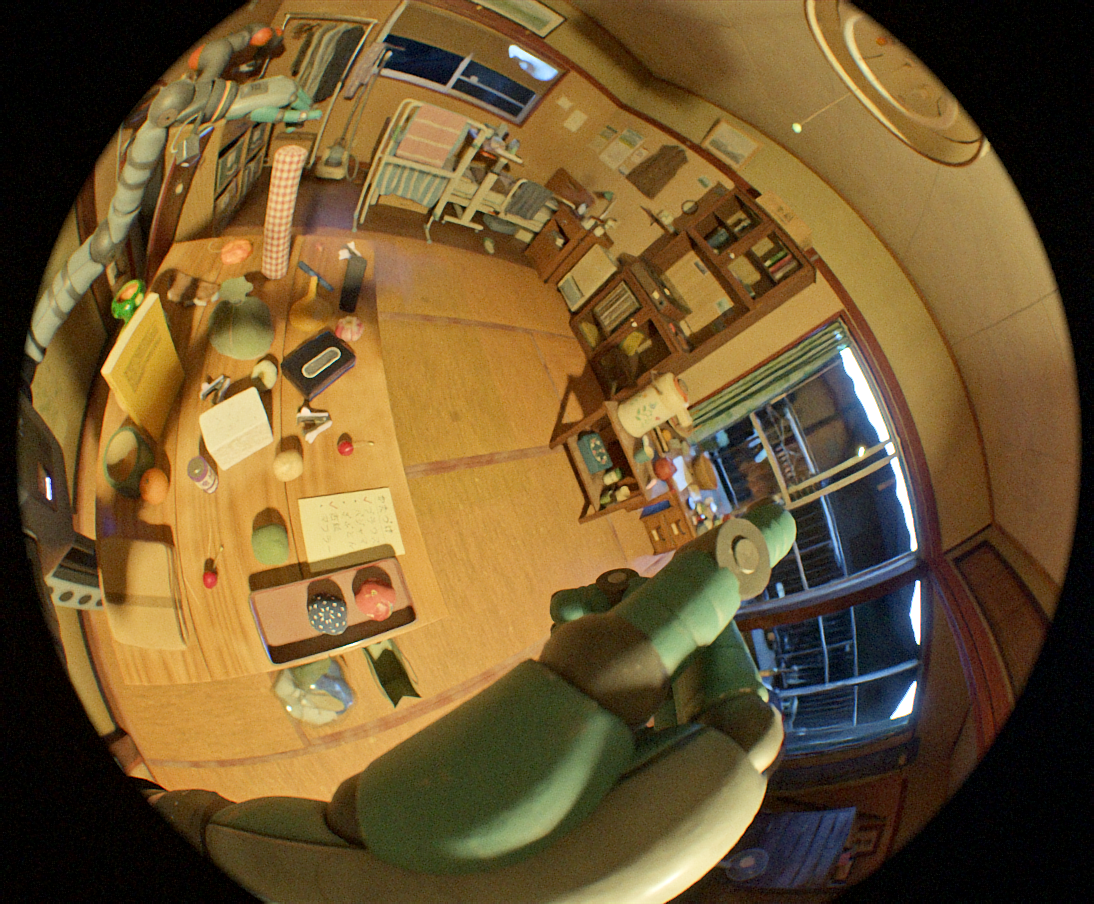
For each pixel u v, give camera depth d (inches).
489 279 81.41
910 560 38.12
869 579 47.63
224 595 8.51
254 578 10.15
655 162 71.98
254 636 8.75
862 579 49.80
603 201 93.46
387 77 39.22
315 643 10.76
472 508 50.07
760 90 26.63
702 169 63.97
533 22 31.91
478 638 40.56
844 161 24.95
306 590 11.77
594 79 60.14
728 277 60.22
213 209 21.89
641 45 38.22
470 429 56.52
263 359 14.40
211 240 11.90
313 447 15.19
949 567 22.98
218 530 9.58
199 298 10.83
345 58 22.90
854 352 49.74
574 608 3.31
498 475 56.07
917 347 33.28
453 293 69.52
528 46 42.55
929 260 19.21
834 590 56.05
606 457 63.63
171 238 16.57
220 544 9.41
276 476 12.51
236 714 13.67
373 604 12.65
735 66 23.76
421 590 15.97
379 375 19.97
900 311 35.00
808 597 62.23
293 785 12.39
